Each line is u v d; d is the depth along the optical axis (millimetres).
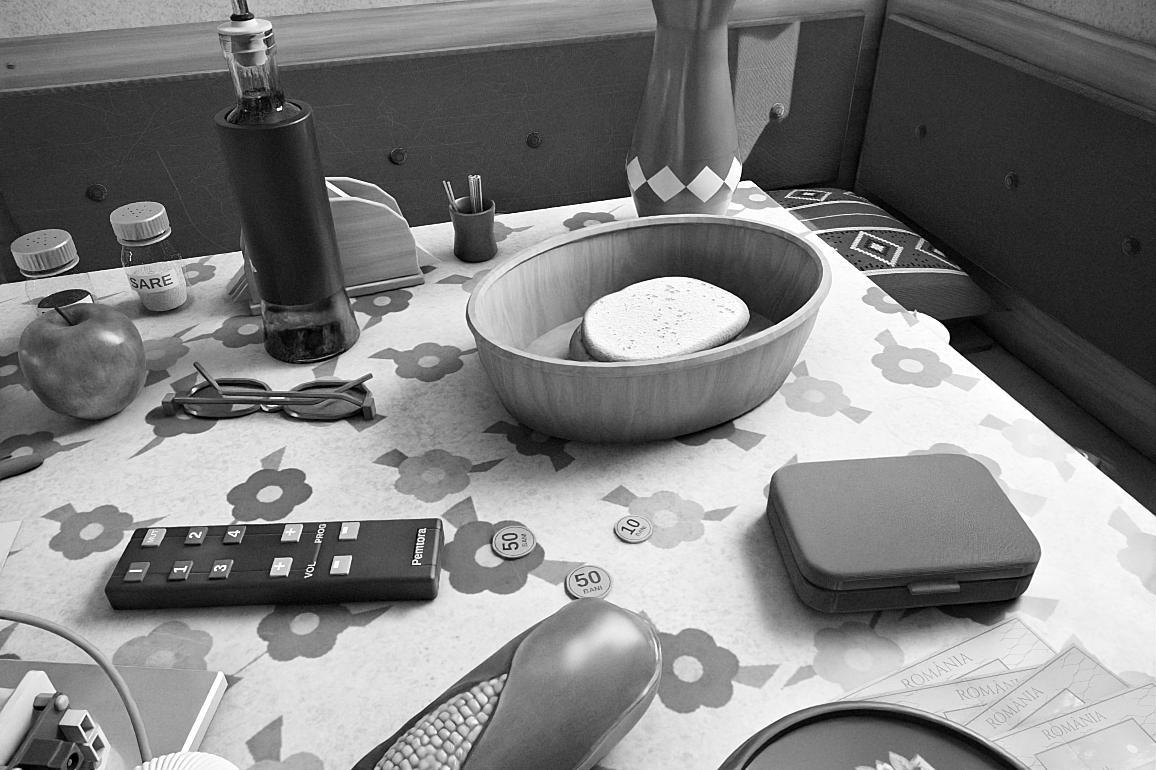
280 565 442
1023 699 392
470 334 653
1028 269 1099
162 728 376
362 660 418
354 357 630
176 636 431
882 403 576
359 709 396
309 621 437
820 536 438
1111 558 463
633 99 1253
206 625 436
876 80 1323
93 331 538
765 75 1291
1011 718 385
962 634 425
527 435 554
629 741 381
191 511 503
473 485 517
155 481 524
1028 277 1101
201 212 1165
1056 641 420
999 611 436
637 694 351
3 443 556
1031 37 1056
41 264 603
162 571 443
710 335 574
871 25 1320
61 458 543
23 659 421
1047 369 1128
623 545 476
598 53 1201
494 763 317
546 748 328
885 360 617
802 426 557
